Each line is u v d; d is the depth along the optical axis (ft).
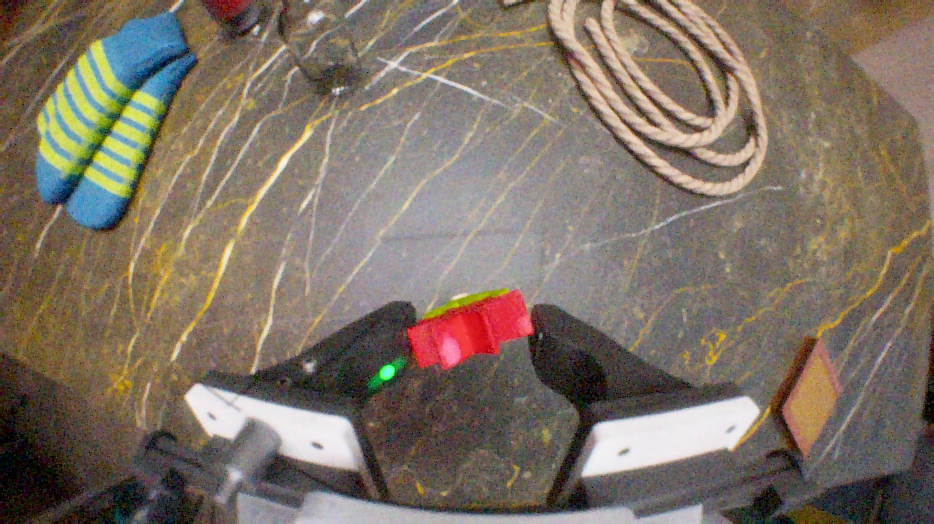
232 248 0.588
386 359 0.330
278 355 0.586
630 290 0.654
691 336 0.664
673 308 0.662
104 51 0.443
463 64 0.653
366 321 0.348
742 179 0.670
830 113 0.806
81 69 0.433
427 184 0.630
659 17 0.727
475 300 0.440
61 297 0.523
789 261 0.718
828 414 0.660
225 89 0.603
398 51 0.643
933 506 2.724
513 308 0.342
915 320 0.816
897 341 0.788
